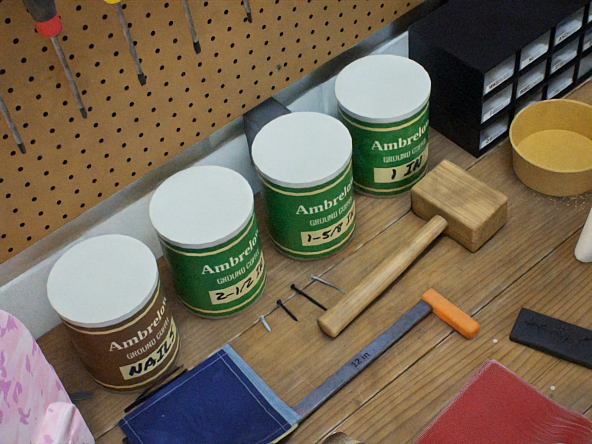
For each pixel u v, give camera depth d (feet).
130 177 3.864
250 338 4.001
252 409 3.761
